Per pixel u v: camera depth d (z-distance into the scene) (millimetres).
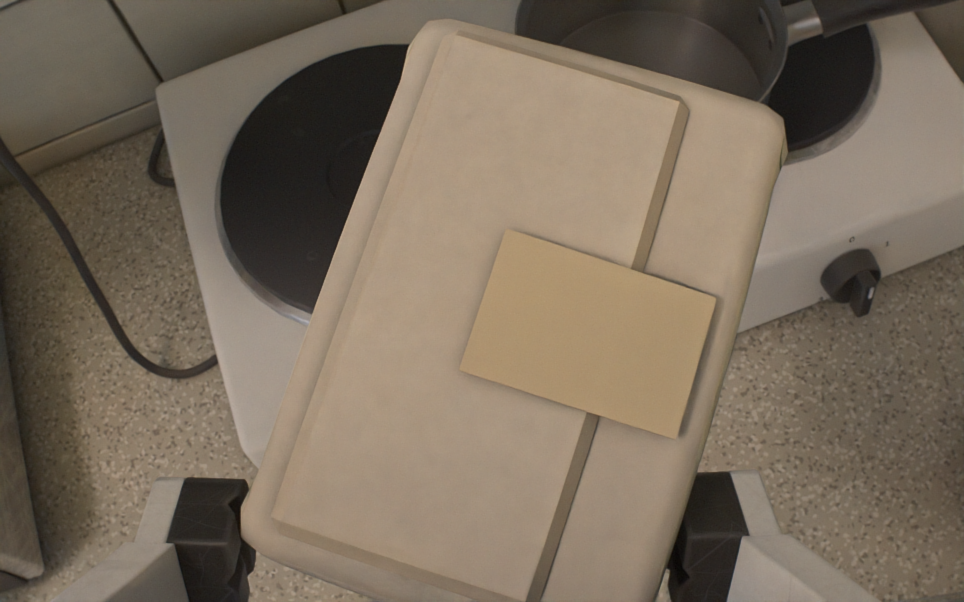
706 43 579
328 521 145
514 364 148
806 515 555
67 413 636
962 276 597
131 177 702
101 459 621
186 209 596
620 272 151
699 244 155
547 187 155
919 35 582
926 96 565
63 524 607
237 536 156
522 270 150
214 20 651
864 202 543
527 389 147
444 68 159
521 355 148
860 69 565
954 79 567
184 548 150
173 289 662
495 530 145
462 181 155
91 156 714
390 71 604
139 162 706
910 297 596
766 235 543
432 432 148
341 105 598
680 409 148
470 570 144
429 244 153
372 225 159
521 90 158
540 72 158
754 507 155
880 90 570
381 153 163
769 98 565
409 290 152
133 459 618
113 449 623
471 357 148
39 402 642
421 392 149
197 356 641
